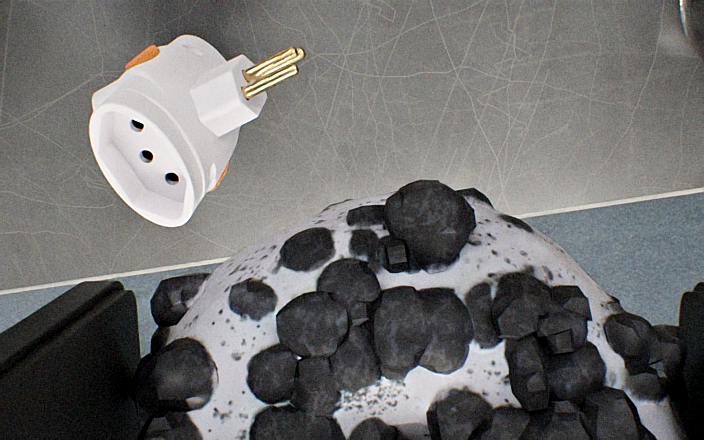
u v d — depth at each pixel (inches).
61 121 10.91
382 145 10.85
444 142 10.78
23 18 10.22
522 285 3.24
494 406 3.26
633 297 51.22
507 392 3.24
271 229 11.61
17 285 12.34
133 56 10.40
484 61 10.20
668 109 10.39
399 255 3.28
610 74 10.20
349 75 10.38
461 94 10.43
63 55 10.44
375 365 3.25
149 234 11.75
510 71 10.24
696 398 3.69
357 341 3.22
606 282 50.75
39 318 3.36
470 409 3.23
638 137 10.61
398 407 3.34
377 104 10.56
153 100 7.79
